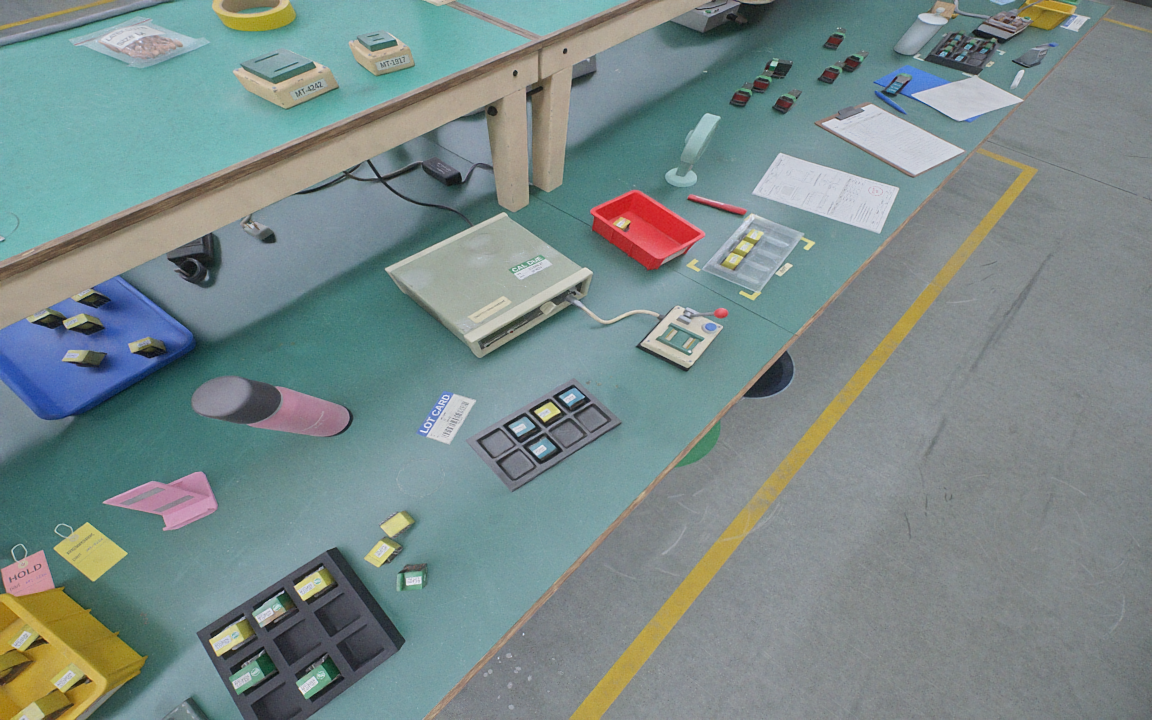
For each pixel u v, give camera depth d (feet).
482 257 2.196
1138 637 3.732
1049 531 4.146
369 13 1.867
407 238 2.659
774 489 4.251
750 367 2.291
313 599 1.665
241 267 2.503
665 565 3.882
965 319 5.380
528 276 2.145
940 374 4.973
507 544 1.822
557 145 2.525
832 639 3.645
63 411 2.021
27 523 1.798
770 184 3.023
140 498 1.676
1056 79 8.356
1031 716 3.434
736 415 4.630
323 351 2.248
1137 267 5.930
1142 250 6.099
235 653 1.578
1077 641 3.701
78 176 1.307
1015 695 3.498
